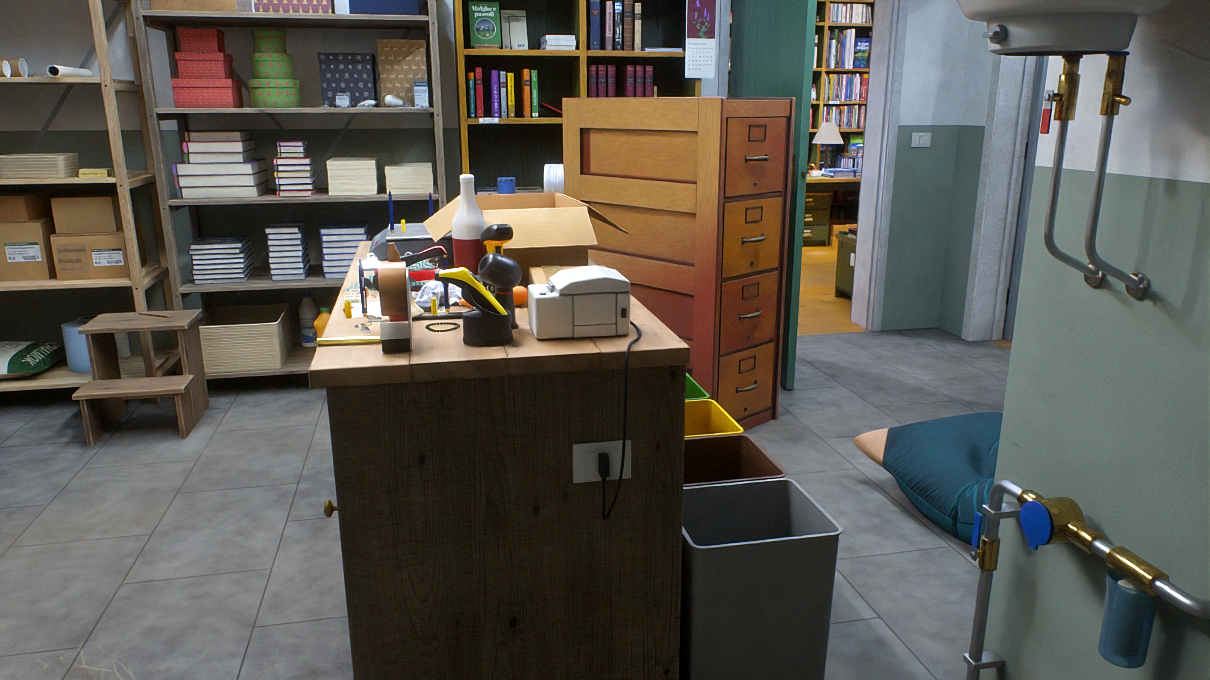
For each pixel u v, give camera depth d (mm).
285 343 4134
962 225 4922
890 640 2178
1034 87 4938
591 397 1672
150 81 3555
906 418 3710
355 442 1597
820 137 8135
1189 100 1362
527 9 4247
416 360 1573
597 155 3593
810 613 1890
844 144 8697
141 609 2314
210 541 2672
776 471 2186
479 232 2080
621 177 3515
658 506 1766
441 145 3862
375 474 1621
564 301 1685
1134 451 1510
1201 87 1339
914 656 2115
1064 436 1676
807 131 3746
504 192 4054
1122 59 1348
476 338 1658
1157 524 1470
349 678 2035
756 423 3615
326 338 1668
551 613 1779
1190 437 1396
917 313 5166
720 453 2388
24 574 2486
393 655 1729
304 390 4078
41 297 4140
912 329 5168
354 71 3972
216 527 2761
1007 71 4522
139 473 3164
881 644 2162
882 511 2866
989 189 4681
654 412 1708
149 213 4142
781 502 2119
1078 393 1633
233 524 2780
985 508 1808
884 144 4857
